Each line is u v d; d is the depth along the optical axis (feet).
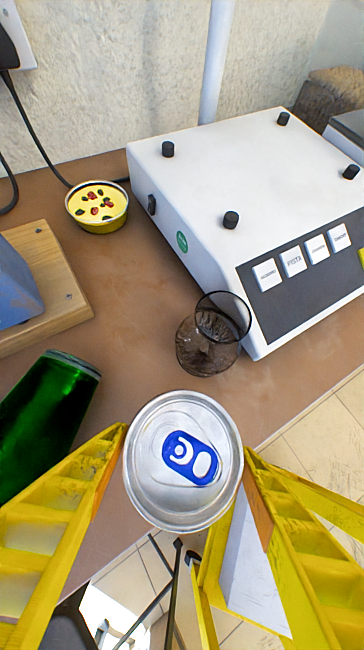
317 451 3.411
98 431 0.760
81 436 0.750
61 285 0.850
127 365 0.860
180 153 0.981
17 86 0.997
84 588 1.264
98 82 1.124
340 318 1.025
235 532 2.234
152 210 0.996
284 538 0.211
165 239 1.135
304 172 0.997
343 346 0.968
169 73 1.244
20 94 1.021
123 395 0.814
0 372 0.812
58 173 1.158
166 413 0.334
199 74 1.323
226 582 2.059
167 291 1.010
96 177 1.285
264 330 0.798
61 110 1.138
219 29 0.846
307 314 0.859
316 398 0.866
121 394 0.815
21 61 0.869
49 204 1.170
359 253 0.938
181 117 1.469
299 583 0.178
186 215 0.827
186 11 1.080
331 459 3.381
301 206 0.900
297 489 1.345
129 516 0.675
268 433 0.801
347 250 0.923
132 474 0.302
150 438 0.319
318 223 0.876
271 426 0.811
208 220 0.826
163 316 0.957
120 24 1.005
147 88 1.248
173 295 1.004
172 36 1.127
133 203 1.223
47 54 0.967
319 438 3.489
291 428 3.516
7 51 0.791
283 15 1.299
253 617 1.892
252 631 2.580
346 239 0.906
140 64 1.150
